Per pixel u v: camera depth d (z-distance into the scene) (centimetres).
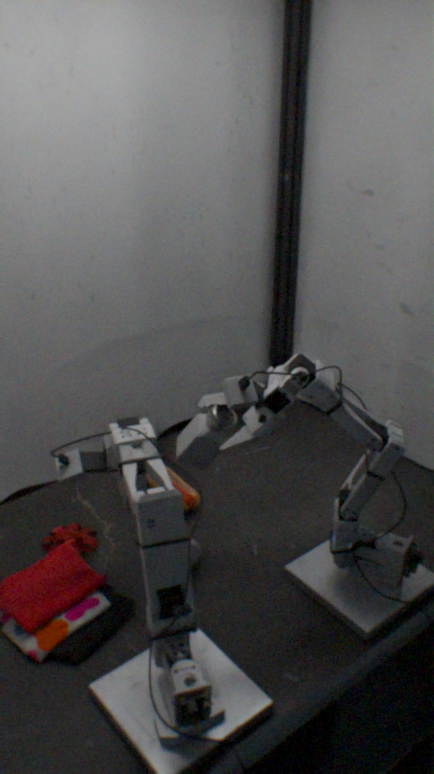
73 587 101.5
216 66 120.8
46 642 95.7
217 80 122.0
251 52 123.5
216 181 129.9
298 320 150.2
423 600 104.9
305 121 133.5
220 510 123.1
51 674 93.6
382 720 143.9
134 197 119.0
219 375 148.9
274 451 138.8
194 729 83.6
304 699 90.3
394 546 101.4
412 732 141.6
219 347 145.9
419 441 133.4
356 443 141.2
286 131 131.9
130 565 111.3
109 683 90.3
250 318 147.3
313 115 131.2
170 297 134.1
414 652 187.9
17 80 100.4
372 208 127.4
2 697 90.6
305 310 147.2
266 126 131.2
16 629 99.0
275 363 154.4
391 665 155.6
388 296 129.4
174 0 112.1
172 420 146.6
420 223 118.7
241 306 144.5
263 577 109.1
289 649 97.2
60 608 99.0
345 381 146.8
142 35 110.1
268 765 121.1
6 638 98.8
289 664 95.0
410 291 124.3
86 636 97.0
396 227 123.7
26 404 121.8
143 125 115.7
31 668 94.5
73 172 111.7
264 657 96.0
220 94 123.3
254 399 87.9
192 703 79.2
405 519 121.0
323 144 130.7
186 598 85.1
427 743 165.2
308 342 149.3
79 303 121.1
